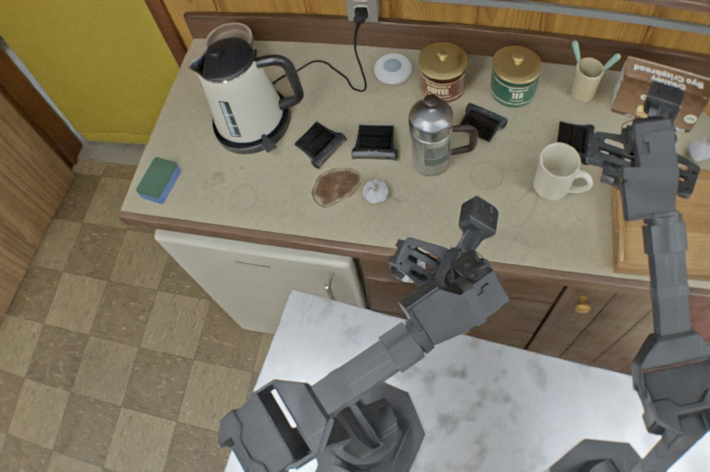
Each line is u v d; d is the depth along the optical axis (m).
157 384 1.988
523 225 1.117
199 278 1.548
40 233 2.302
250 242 1.212
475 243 0.742
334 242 1.152
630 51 1.189
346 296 1.422
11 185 2.085
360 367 0.653
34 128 2.195
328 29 1.346
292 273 1.348
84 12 1.758
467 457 0.992
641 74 1.095
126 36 1.843
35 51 1.978
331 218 1.177
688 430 0.586
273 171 1.246
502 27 1.244
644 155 0.609
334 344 1.119
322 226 1.171
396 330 0.660
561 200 1.130
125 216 1.244
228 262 1.374
